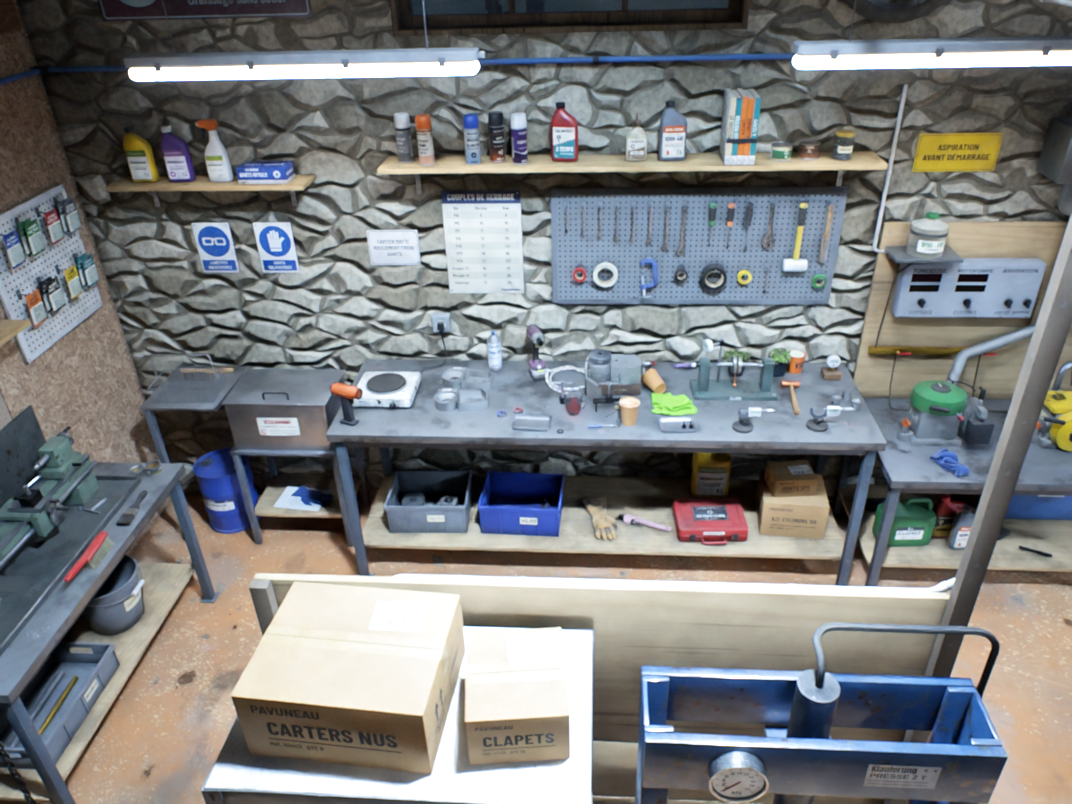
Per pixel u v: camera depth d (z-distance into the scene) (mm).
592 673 1773
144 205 3825
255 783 1421
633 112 3458
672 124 3333
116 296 4085
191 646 3724
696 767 1419
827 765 1392
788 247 3696
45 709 3198
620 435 3500
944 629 1438
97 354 3970
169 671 3603
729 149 3309
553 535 4001
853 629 1450
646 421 3590
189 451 4560
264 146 3642
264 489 4665
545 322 3996
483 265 3859
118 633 3535
